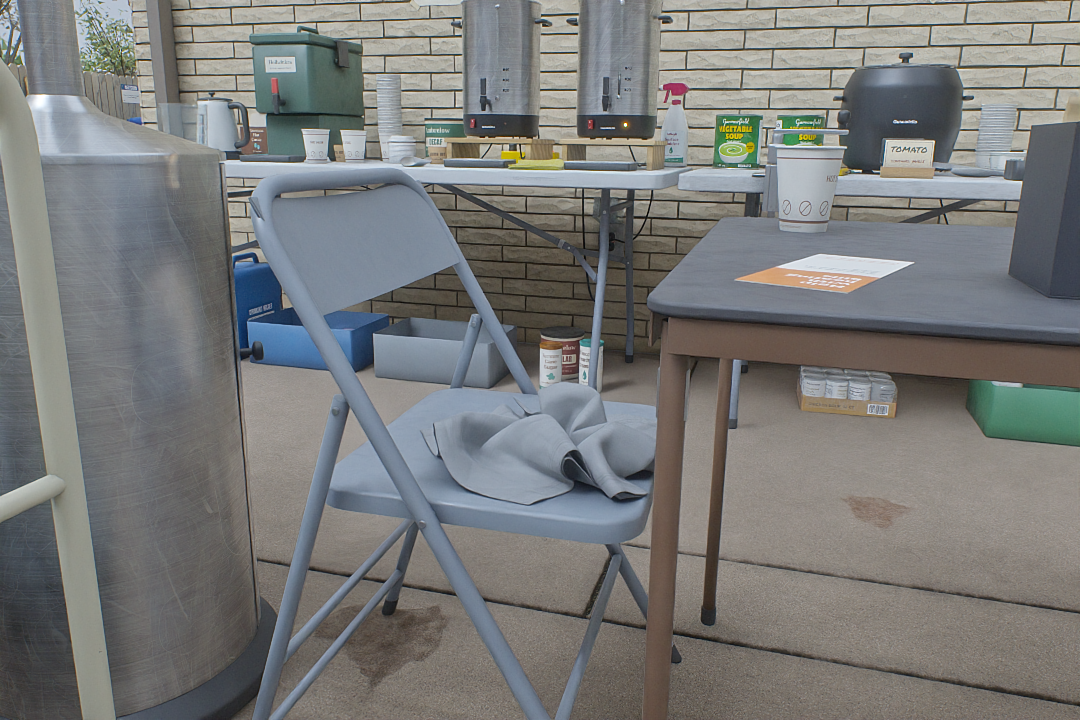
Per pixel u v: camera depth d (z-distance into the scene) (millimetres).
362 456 1013
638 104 2503
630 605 1496
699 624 1440
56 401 635
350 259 1001
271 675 974
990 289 658
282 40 2834
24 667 1068
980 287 667
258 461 2138
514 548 1700
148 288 1016
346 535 1745
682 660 1339
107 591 1060
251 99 3532
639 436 941
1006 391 2343
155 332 1032
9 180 591
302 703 1224
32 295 612
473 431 1001
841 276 707
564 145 2560
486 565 1630
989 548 1728
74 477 655
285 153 2994
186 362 1076
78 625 681
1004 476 2109
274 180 889
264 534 1745
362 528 1778
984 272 748
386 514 910
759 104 2957
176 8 3533
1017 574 1624
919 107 2295
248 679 1221
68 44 1053
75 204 946
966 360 545
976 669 1326
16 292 946
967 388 2876
